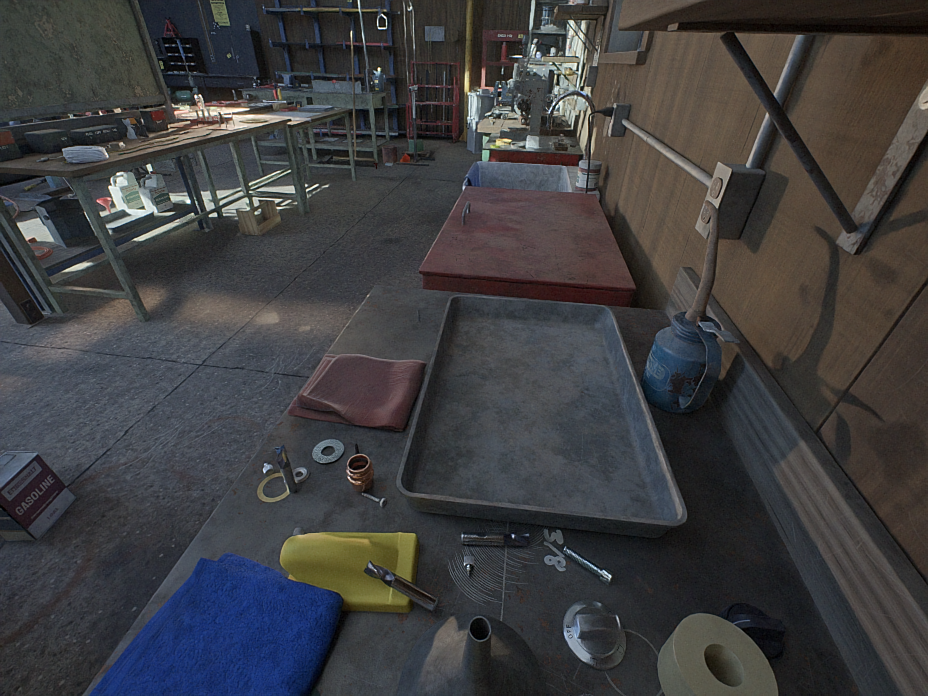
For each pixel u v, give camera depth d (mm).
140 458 1634
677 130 968
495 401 624
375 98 6015
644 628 379
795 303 505
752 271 603
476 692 282
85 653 1105
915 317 354
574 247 1123
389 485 499
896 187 379
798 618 389
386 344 742
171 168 5497
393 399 608
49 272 2545
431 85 7452
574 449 550
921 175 361
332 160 6058
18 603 1200
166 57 7833
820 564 397
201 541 437
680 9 257
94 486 1525
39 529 1357
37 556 1312
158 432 1747
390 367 670
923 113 358
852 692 344
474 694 282
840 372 427
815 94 508
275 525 454
